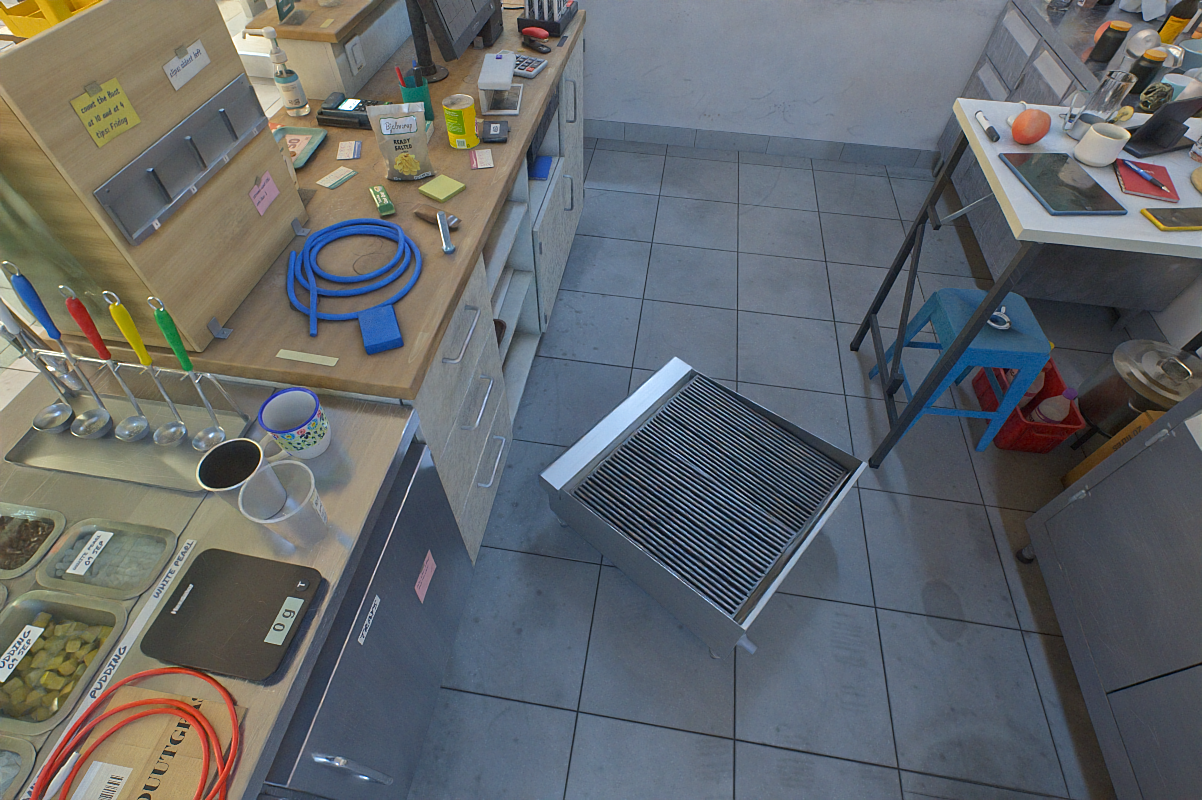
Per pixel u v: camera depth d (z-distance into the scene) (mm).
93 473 919
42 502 887
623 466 1609
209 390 1029
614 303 2445
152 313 952
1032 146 1420
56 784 654
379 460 945
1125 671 1301
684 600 1423
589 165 3130
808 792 1384
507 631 1604
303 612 773
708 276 2565
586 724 1465
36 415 953
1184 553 1201
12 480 910
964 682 1542
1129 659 1295
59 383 978
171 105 890
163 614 769
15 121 701
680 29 2830
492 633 1600
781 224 2818
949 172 1698
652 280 2542
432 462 1139
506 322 1792
